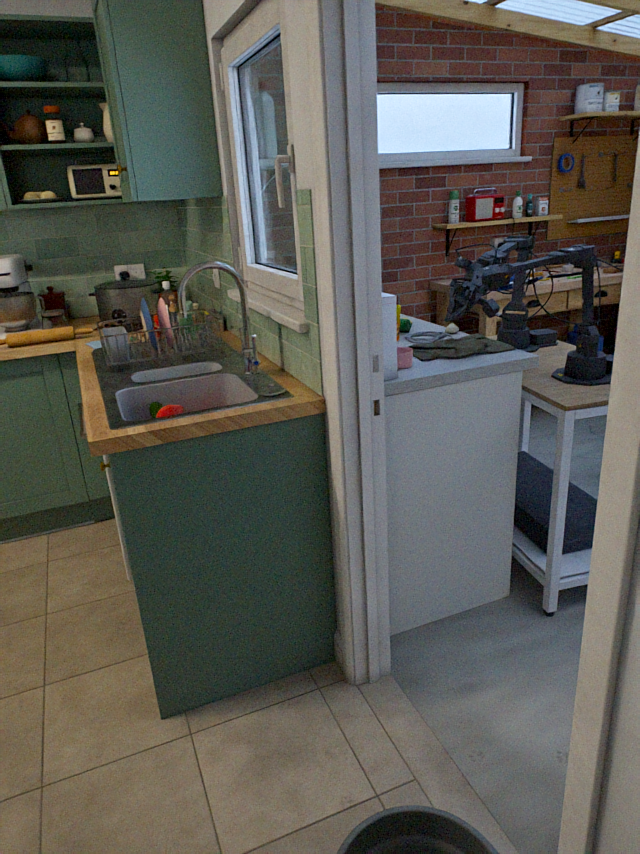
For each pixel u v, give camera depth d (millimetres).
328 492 1801
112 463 1529
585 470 3212
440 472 1971
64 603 2393
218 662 1839
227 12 1855
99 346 2456
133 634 2196
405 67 3398
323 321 1549
